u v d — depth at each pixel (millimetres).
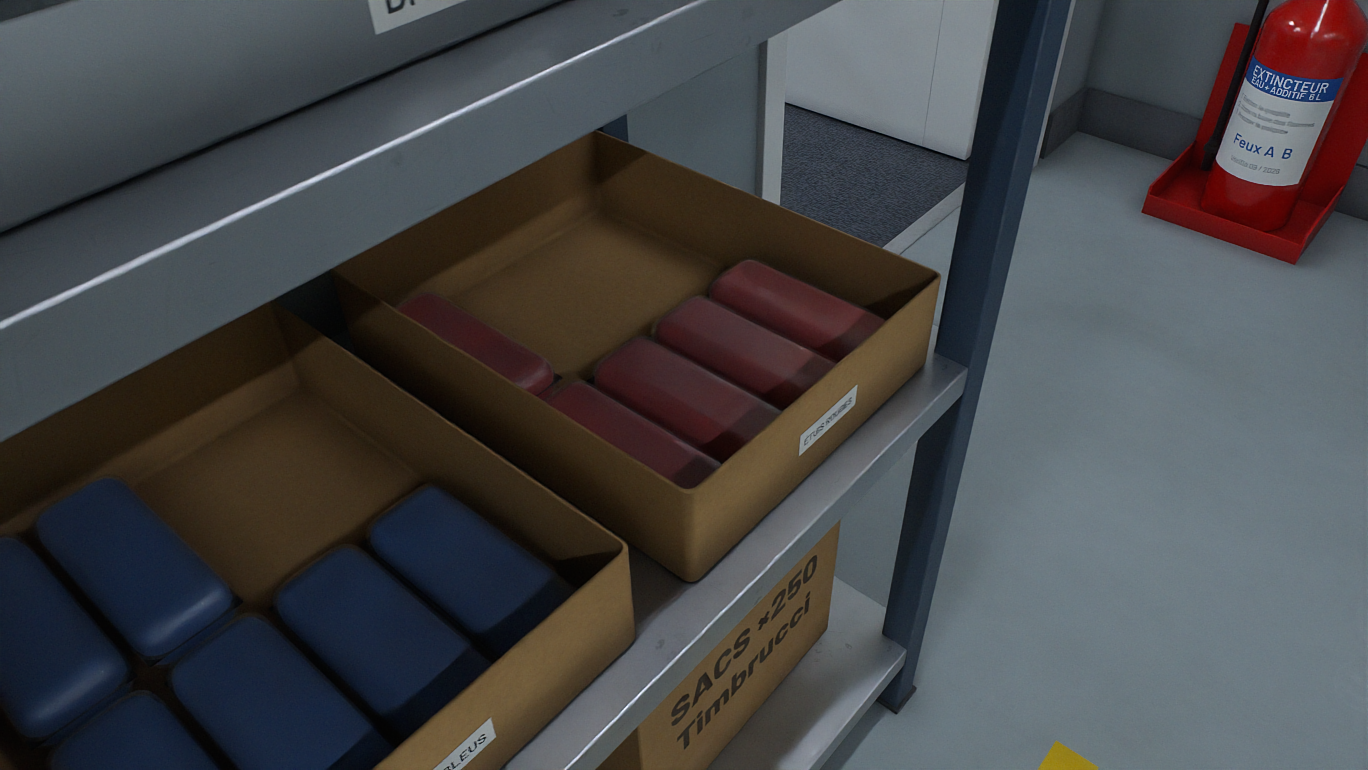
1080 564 1326
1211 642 1233
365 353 839
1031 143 712
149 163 288
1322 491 1412
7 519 687
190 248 267
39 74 257
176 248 264
